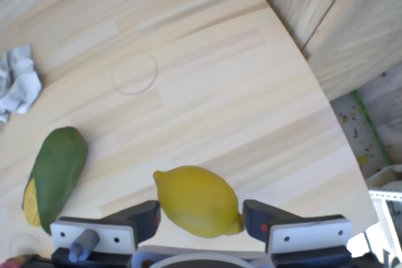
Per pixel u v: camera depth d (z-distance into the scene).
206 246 0.259
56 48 0.312
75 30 0.315
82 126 0.290
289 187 0.264
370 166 1.133
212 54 0.293
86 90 0.297
